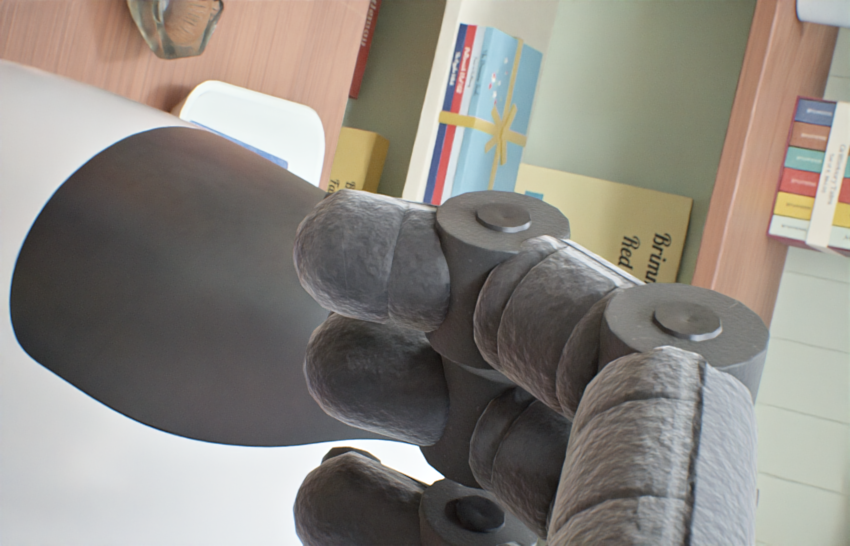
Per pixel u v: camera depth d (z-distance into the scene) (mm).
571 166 2057
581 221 1997
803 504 1886
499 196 172
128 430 312
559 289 155
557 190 2005
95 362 315
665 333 146
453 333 167
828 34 1871
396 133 2174
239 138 609
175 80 571
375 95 2194
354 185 2054
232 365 314
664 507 121
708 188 1974
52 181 337
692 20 2005
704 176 1978
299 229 171
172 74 568
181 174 344
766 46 1630
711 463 128
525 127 1943
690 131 1992
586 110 2055
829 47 1891
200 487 311
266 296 322
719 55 1985
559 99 2073
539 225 166
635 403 135
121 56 539
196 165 349
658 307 150
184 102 556
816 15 1685
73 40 515
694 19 2004
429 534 184
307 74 655
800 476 1890
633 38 2037
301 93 654
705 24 1997
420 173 1815
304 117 634
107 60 533
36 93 368
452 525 185
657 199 1976
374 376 181
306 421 313
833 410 1881
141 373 313
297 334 319
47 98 366
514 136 1915
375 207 168
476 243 161
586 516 123
